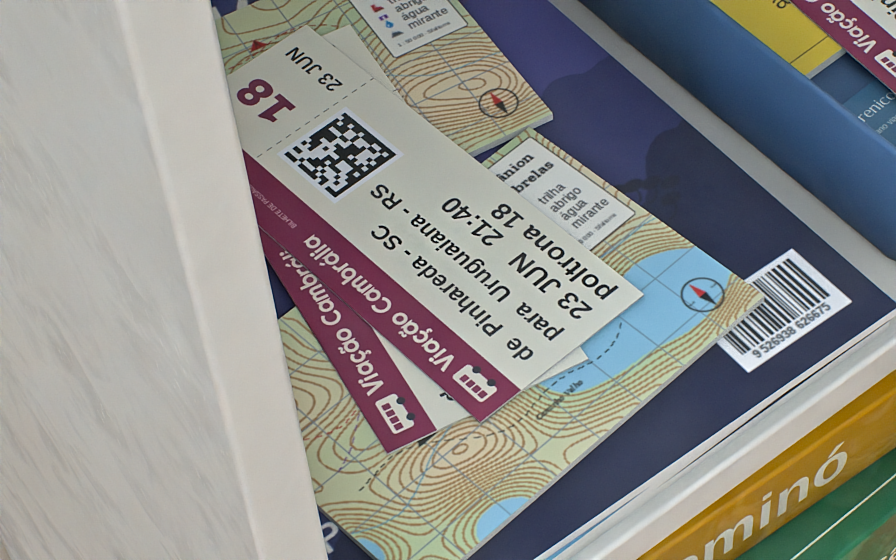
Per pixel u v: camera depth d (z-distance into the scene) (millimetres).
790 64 679
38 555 855
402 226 690
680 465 637
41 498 760
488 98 725
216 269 424
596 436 636
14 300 593
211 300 429
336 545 622
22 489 789
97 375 551
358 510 625
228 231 419
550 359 653
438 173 703
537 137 712
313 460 637
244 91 732
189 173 401
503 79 730
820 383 661
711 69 716
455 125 718
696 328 659
